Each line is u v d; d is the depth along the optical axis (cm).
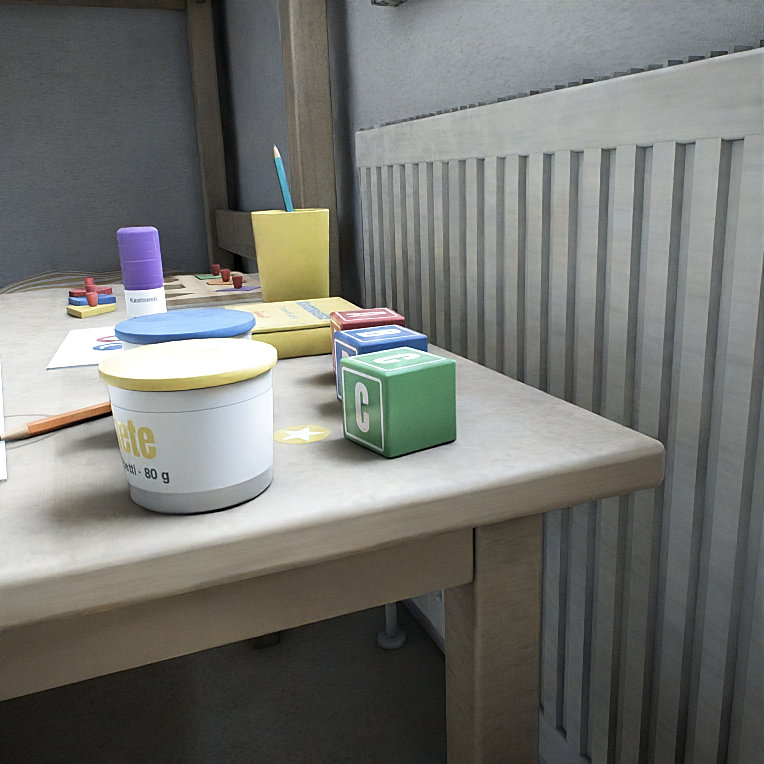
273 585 33.0
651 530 48.9
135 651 31.3
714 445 43.6
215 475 28.3
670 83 42.3
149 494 28.6
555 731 63.7
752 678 42.5
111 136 194.5
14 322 73.0
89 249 198.7
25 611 25.3
